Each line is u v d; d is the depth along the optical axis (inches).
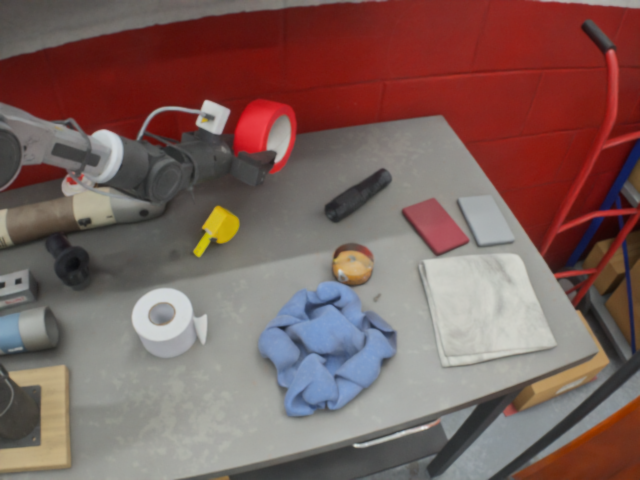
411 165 37.69
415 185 36.30
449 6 34.21
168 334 25.38
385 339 26.41
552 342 27.79
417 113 41.46
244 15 30.62
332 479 48.74
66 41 27.80
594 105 46.99
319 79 36.19
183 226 32.77
